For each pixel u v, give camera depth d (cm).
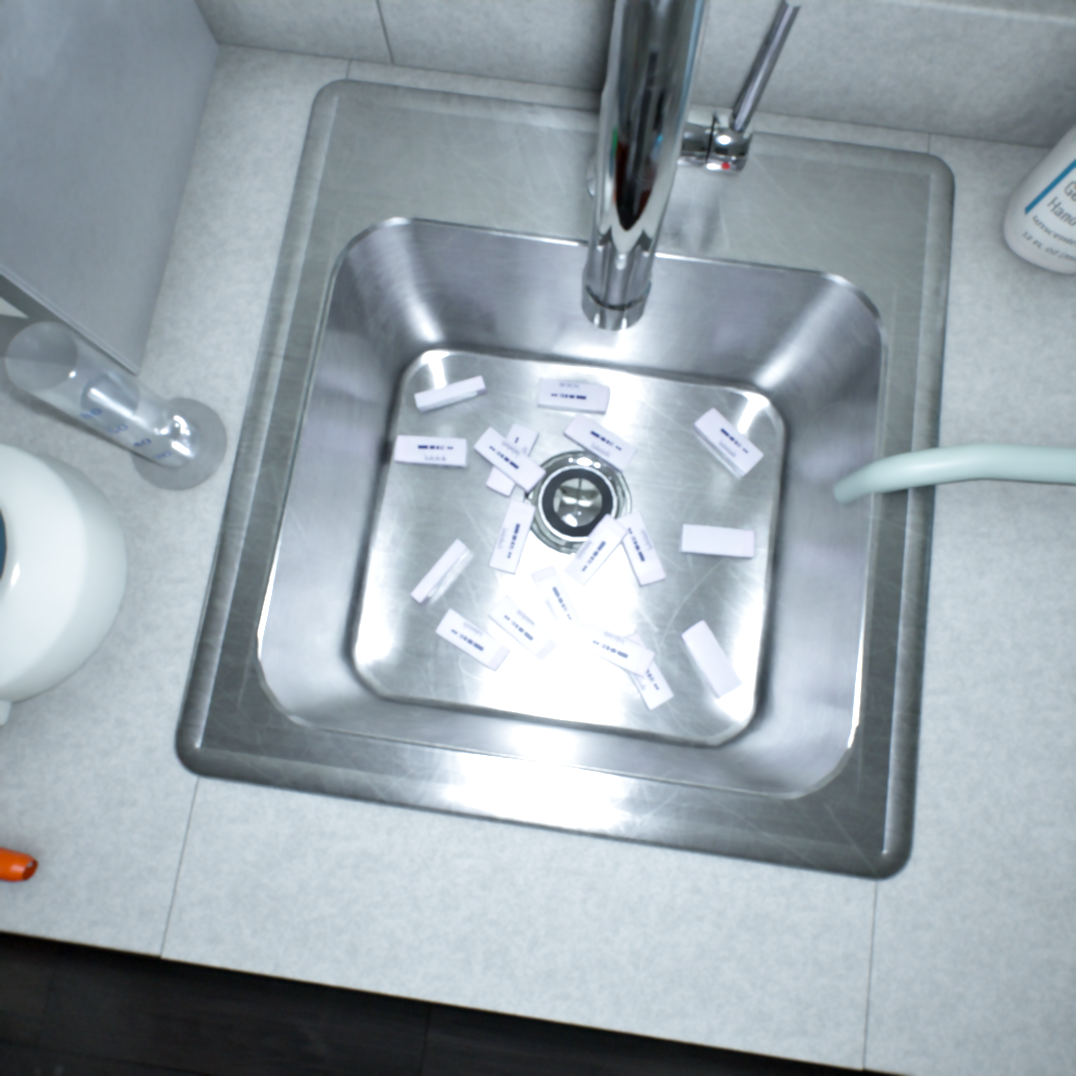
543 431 68.5
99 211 45.2
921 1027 44.8
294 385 51.2
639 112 20.5
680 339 63.1
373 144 54.1
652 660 62.9
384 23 51.7
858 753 47.2
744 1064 126.5
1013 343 51.7
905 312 51.9
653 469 67.9
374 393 63.5
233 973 129.2
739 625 65.6
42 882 46.3
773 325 59.2
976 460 46.4
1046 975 45.3
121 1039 127.4
